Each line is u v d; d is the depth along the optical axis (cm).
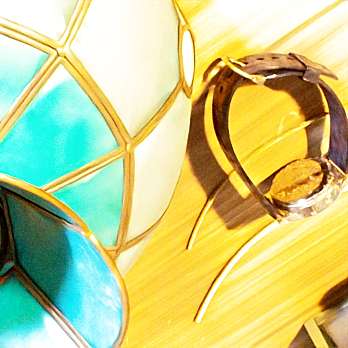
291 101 40.0
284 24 37.5
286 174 41.2
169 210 41.8
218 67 37.9
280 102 39.8
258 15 36.9
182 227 42.6
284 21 37.4
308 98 40.1
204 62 37.6
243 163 41.1
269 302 47.3
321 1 37.3
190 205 41.9
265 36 37.6
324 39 38.5
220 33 36.9
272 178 42.3
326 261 46.6
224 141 37.7
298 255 45.8
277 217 40.0
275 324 48.5
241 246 44.4
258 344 49.1
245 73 36.2
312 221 44.7
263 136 40.7
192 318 46.4
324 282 47.5
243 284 46.0
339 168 40.6
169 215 41.9
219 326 47.4
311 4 37.3
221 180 41.6
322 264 46.7
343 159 40.1
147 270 43.6
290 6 37.1
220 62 37.8
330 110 40.1
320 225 45.0
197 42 36.9
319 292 47.9
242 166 41.2
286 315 48.3
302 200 39.6
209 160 40.7
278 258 45.6
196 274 44.7
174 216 42.1
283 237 44.8
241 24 37.0
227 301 46.4
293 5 37.1
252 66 36.7
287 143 41.3
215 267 44.7
